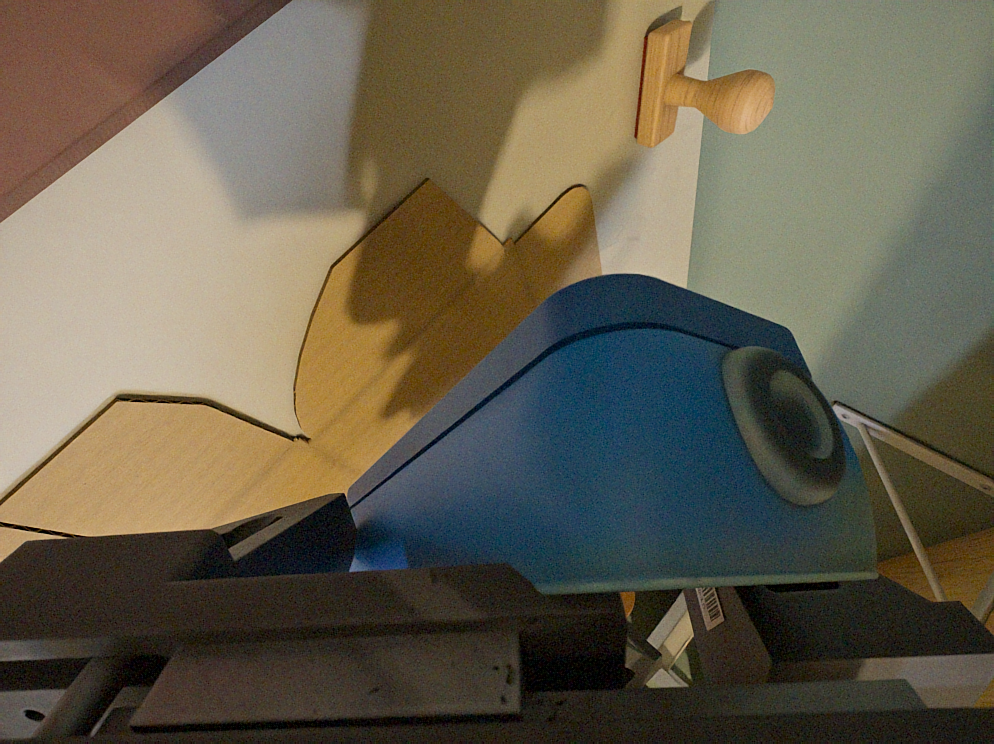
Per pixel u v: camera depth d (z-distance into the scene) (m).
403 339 0.234
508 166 0.227
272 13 0.129
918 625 0.067
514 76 0.202
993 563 0.433
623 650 0.051
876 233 0.336
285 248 0.170
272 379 0.195
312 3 0.138
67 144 0.114
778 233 0.395
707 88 0.243
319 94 0.152
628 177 0.309
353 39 0.150
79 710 0.050
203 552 0.063
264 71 0.138
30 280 0.125
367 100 0.163
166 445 0.174
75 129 0.114
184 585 0.057
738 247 0.438
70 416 0.149
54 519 0.159
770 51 0.295
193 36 0.120
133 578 0.059
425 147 0.189
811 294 0.420
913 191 0.298
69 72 0.108
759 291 0.463
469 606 0.050
